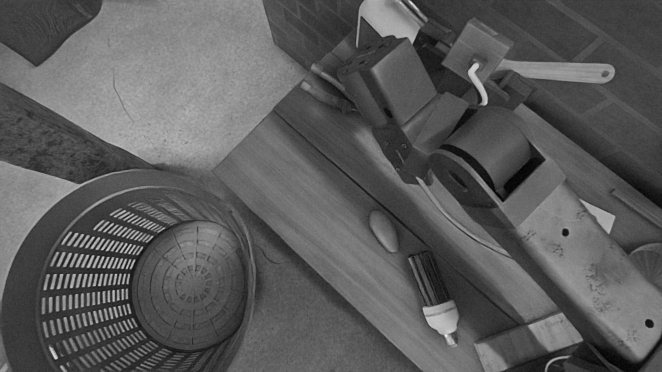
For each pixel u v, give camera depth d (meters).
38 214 1.543
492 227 0.289
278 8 1.371
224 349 1.245
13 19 0.707
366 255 0.721
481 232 0.726
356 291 0.707
